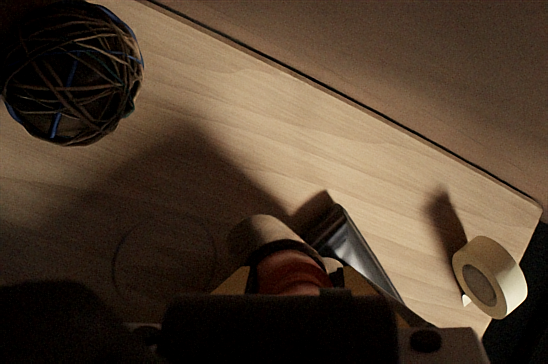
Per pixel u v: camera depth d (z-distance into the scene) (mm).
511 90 156
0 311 64
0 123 337
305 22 209
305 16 199
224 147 367
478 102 196
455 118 257
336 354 94
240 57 357
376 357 95
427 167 402
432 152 400
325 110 375
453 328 118
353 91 345
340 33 199
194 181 367
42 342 57
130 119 351
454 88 194
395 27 156
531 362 1651
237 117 364
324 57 269
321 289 111
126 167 357
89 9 294
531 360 1649
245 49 358
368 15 157
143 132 354
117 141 352
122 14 337
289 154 377
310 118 374
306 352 99
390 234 407
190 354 104
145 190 362
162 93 352
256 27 275
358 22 171
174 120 357
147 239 369
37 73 274
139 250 370
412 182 401
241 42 362
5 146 340
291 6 194
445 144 386
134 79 291
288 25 231
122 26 296
